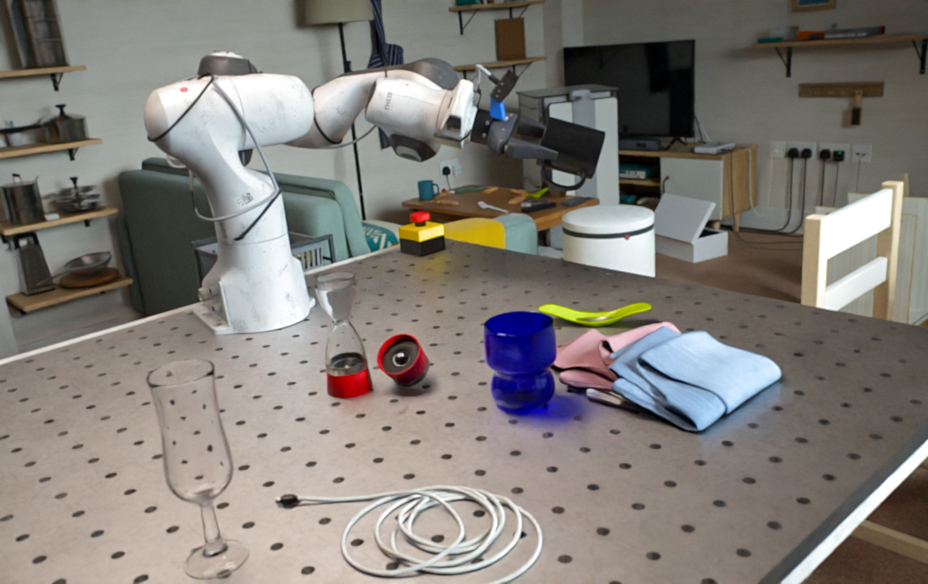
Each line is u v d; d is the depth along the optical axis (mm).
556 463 849
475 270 1547
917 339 1081
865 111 4177
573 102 4023
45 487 891
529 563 691
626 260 2666
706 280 3921
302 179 2587
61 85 3379
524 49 4921
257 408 1037
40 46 3118
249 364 1182
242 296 1302
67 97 3402
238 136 1241
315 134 1537
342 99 1528
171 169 3216
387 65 1508
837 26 4168
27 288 3327
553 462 852
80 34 3397
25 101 3299
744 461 826
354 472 865
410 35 4544
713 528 724
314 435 953
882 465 802
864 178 4265
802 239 4456
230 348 1251
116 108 3540
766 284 3796
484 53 4943
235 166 1243
